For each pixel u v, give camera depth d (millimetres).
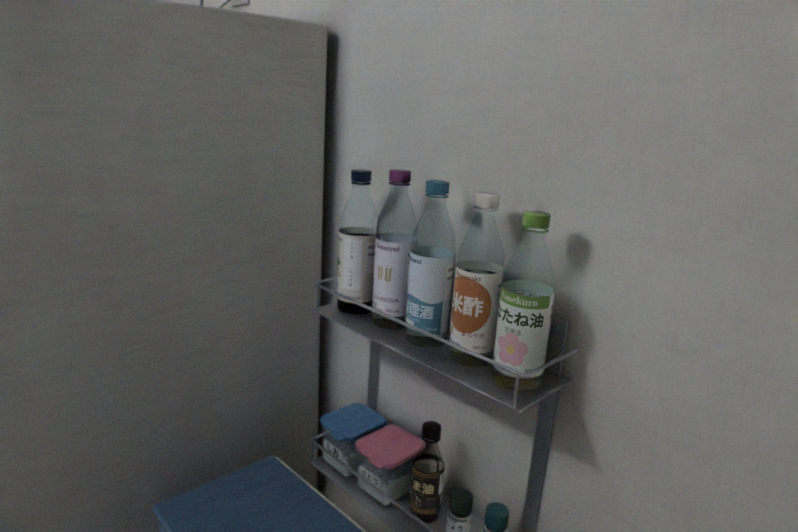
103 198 852
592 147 751
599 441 805
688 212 675
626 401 767
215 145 958
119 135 847
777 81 587
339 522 873
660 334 720
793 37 570
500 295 778
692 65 646
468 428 986
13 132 749
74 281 849
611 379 779
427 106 947
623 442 778
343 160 1124
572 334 813
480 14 845
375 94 1032
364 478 1005
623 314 753
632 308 743
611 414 786
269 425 1179
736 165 629
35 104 760
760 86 600
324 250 1212
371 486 987
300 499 919
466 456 999
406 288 949
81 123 806
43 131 774
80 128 807
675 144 674
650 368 736
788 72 579
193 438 1058
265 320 1112
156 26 846
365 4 1017
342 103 1102
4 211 763
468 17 862
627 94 706
